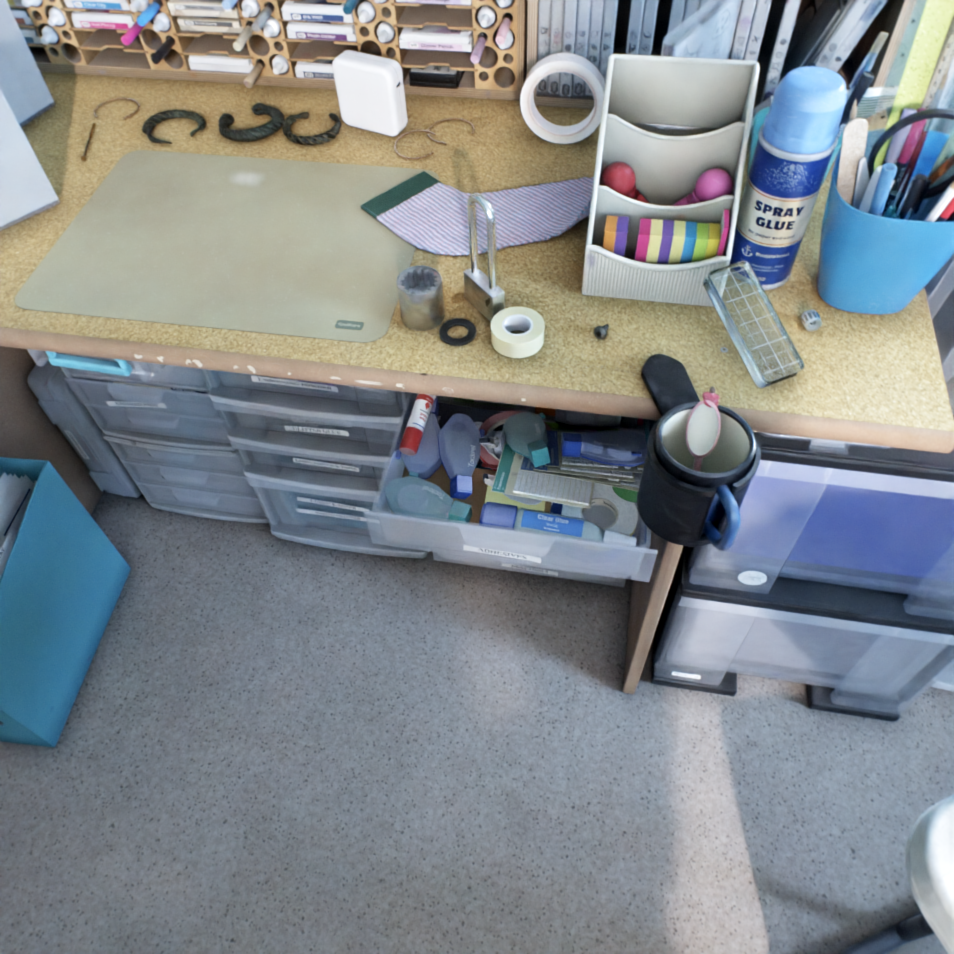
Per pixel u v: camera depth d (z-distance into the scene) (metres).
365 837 1.229
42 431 1.433
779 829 1.214
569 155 0.971
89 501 1.595
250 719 1.347
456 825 1.235
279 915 1.170
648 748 1.294
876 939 1.100
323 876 1.199
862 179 0.707
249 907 1.177
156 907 1.182
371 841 1.225
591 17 0.944
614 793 1.254
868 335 0.770
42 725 1.292
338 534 1.529
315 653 1.414
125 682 1.395
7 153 0.878
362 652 1.412
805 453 0.835
